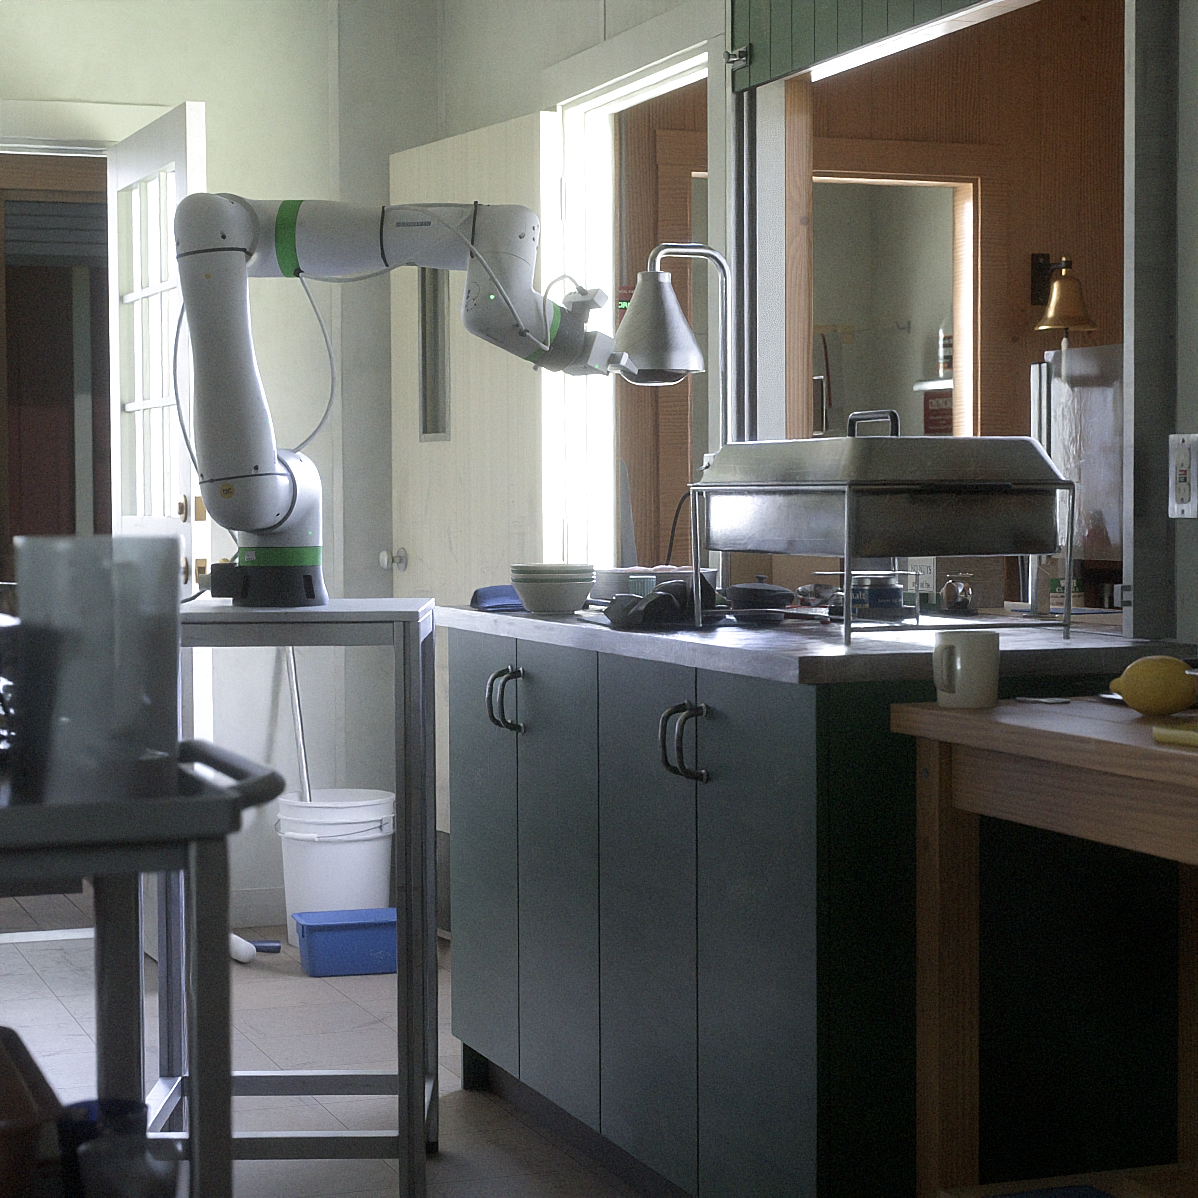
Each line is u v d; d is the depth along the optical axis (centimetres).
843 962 336.8
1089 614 438.7
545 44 608.1
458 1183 424.0
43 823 184.3
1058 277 734.8
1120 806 287.5
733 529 384.2
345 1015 560.8
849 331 1005.7
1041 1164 348.3
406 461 664.5
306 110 673.1
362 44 677.5
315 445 677.4
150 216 658.5
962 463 352.0
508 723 445.5
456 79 674.7
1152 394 361.8
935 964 325.8
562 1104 431.2
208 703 581.7
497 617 450.4
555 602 448.8
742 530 381.1
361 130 678.4
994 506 353.7
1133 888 351.6
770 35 475.1
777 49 472.0
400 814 397.6
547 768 434.9
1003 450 355.1
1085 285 755.2
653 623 409.2
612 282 601.6
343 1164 436.4
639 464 709.1
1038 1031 347.3
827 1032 336.6
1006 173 742.8
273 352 672.6
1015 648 346.4
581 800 419.3
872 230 1007.4
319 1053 522.9
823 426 506.9
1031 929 346.3
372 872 643.1
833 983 336.4
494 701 461.4
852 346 1008.2
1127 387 362.2
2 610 217.2
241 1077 442.1
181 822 187.7
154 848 189.7
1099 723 301.2
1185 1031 343.1
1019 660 344.1
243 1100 482.8
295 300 674.0
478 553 628.2
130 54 656.8
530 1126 461.8
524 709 445.7
